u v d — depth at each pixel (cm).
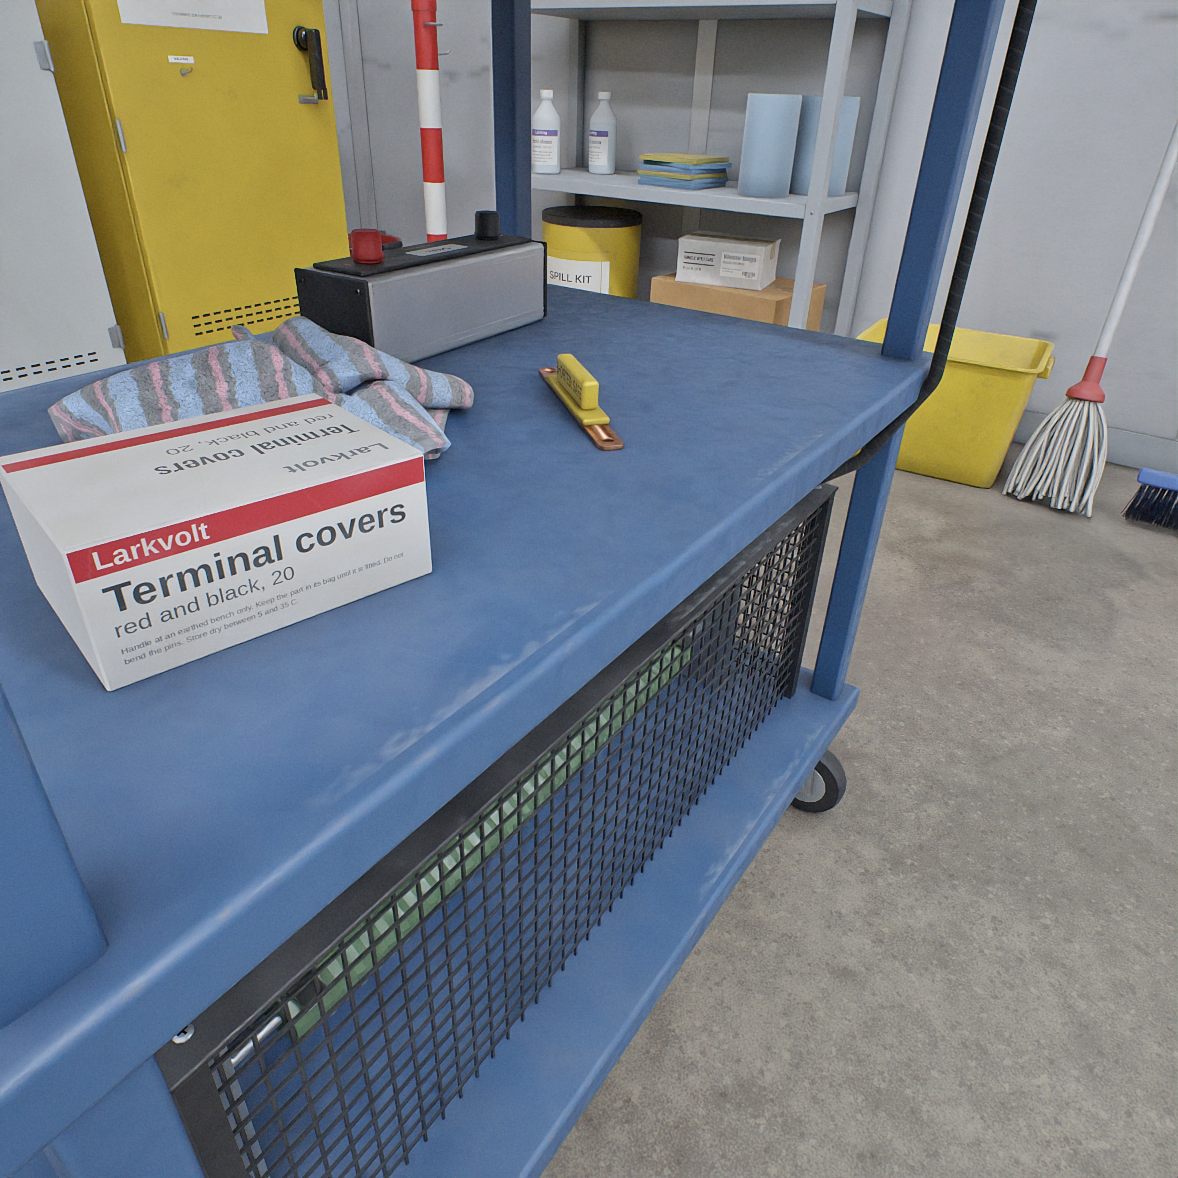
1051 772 105.8
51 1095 19.8
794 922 85.5
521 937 54.2
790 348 74.8
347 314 62.5
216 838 25.1
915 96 190.2
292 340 59.3
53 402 56.9
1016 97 179.7
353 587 36.2
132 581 29.6
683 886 70.0
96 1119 23.2
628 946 64.9
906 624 134.3
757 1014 76.9
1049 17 171.3
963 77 62.3
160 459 34.2
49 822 19.3
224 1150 35.0
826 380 66.8
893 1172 66.0
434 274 66.1
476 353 70.3
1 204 163.3
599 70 229.7
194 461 34.2
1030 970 81.6
